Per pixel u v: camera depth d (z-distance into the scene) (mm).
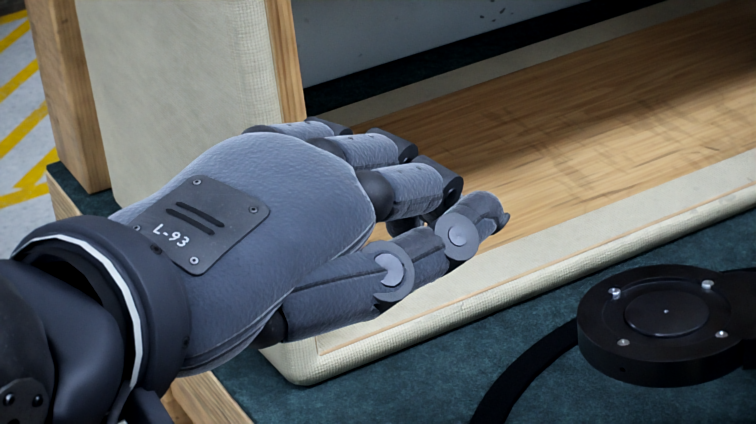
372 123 1003
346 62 1100
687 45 1054
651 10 1108
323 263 559
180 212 551
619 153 936
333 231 561
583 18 1153
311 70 1090
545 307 838
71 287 500
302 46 1080
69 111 974
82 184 1003
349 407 781
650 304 656
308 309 554
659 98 991
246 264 540
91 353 478
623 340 637
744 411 744
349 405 782
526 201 899
